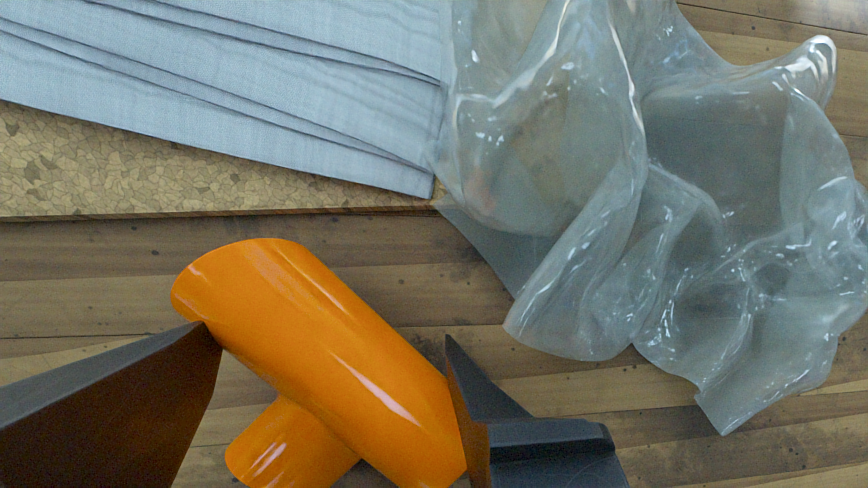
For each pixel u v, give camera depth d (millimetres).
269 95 109
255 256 95
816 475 193
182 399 86
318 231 126
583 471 72
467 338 143
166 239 117
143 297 119
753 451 181
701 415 171
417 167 123
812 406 185
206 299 91
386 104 116
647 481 171
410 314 137
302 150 115
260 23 104
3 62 97
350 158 118
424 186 126
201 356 92
